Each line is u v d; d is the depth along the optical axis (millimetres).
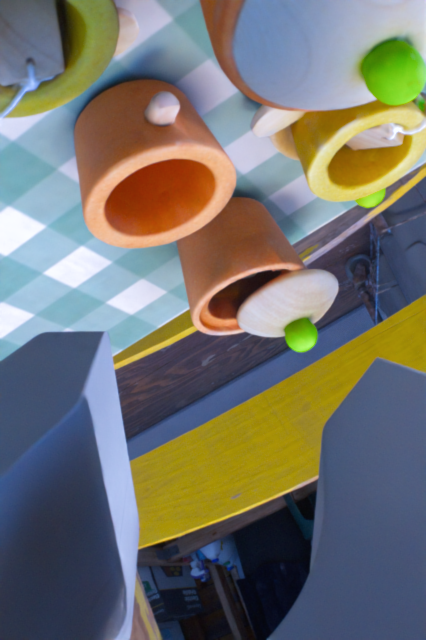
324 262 2127
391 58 176
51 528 122
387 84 178
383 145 314
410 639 84
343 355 472
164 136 260
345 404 121
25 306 386
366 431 115
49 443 115
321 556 94
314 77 187
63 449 120
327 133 291
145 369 2311
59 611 132
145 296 418
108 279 391
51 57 215
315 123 297
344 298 2371
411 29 179
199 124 274
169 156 262
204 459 498
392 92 179
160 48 273
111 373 149
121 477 159
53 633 131
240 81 201
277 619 3638
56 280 376
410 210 1638
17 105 223
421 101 307
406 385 127
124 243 296
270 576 3705
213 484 491
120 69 275
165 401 2571
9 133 283
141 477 512
